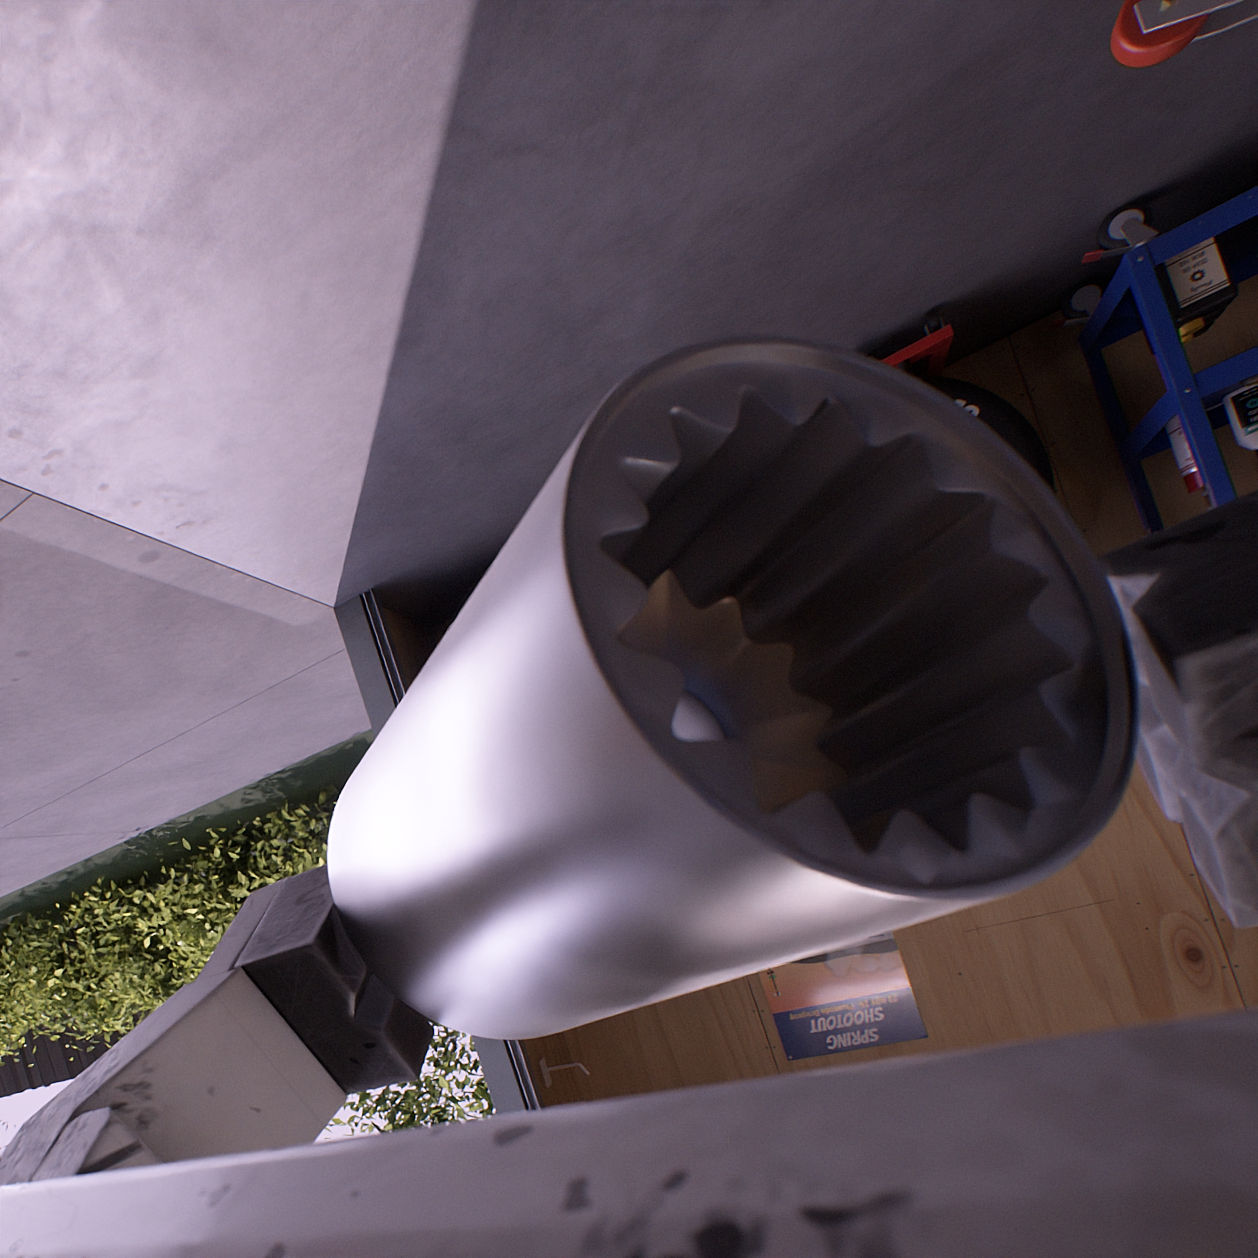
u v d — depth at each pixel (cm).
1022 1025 284.4
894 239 200.2
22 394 163.9
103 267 141.6
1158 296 211.2
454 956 6.4
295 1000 8.1
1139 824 263.6
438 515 267.9
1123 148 193.2
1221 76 179.7
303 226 145.8
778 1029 320.8
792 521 5.3
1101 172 199.4
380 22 116.9
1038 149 184.6
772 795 5.8
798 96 150.9
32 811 469.6
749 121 153.0
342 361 182.8
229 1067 8.0
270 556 260.4
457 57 125.0
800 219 183.1
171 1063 7.8
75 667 297.2
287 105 124.3
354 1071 8.4
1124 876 266.9
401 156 138.3
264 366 176.9
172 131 122.8
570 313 190.4
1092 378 251.8
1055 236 219.9
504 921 5.6
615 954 5.2
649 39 131.5
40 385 163.1
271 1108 8.2
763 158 162.8
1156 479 252.1
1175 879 261.2
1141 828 263.5
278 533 247.9
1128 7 118.9
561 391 220.2
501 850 5.2
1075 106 175.0
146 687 337.0
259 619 305.1
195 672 337.3
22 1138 7.6
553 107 138.0
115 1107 7.6
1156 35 117.9
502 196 152.6
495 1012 6.9
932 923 293.0
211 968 8.4
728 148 157.7
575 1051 360.6
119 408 176.0
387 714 310.8
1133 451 243.1
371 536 267.9
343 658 375.7
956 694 5.1
